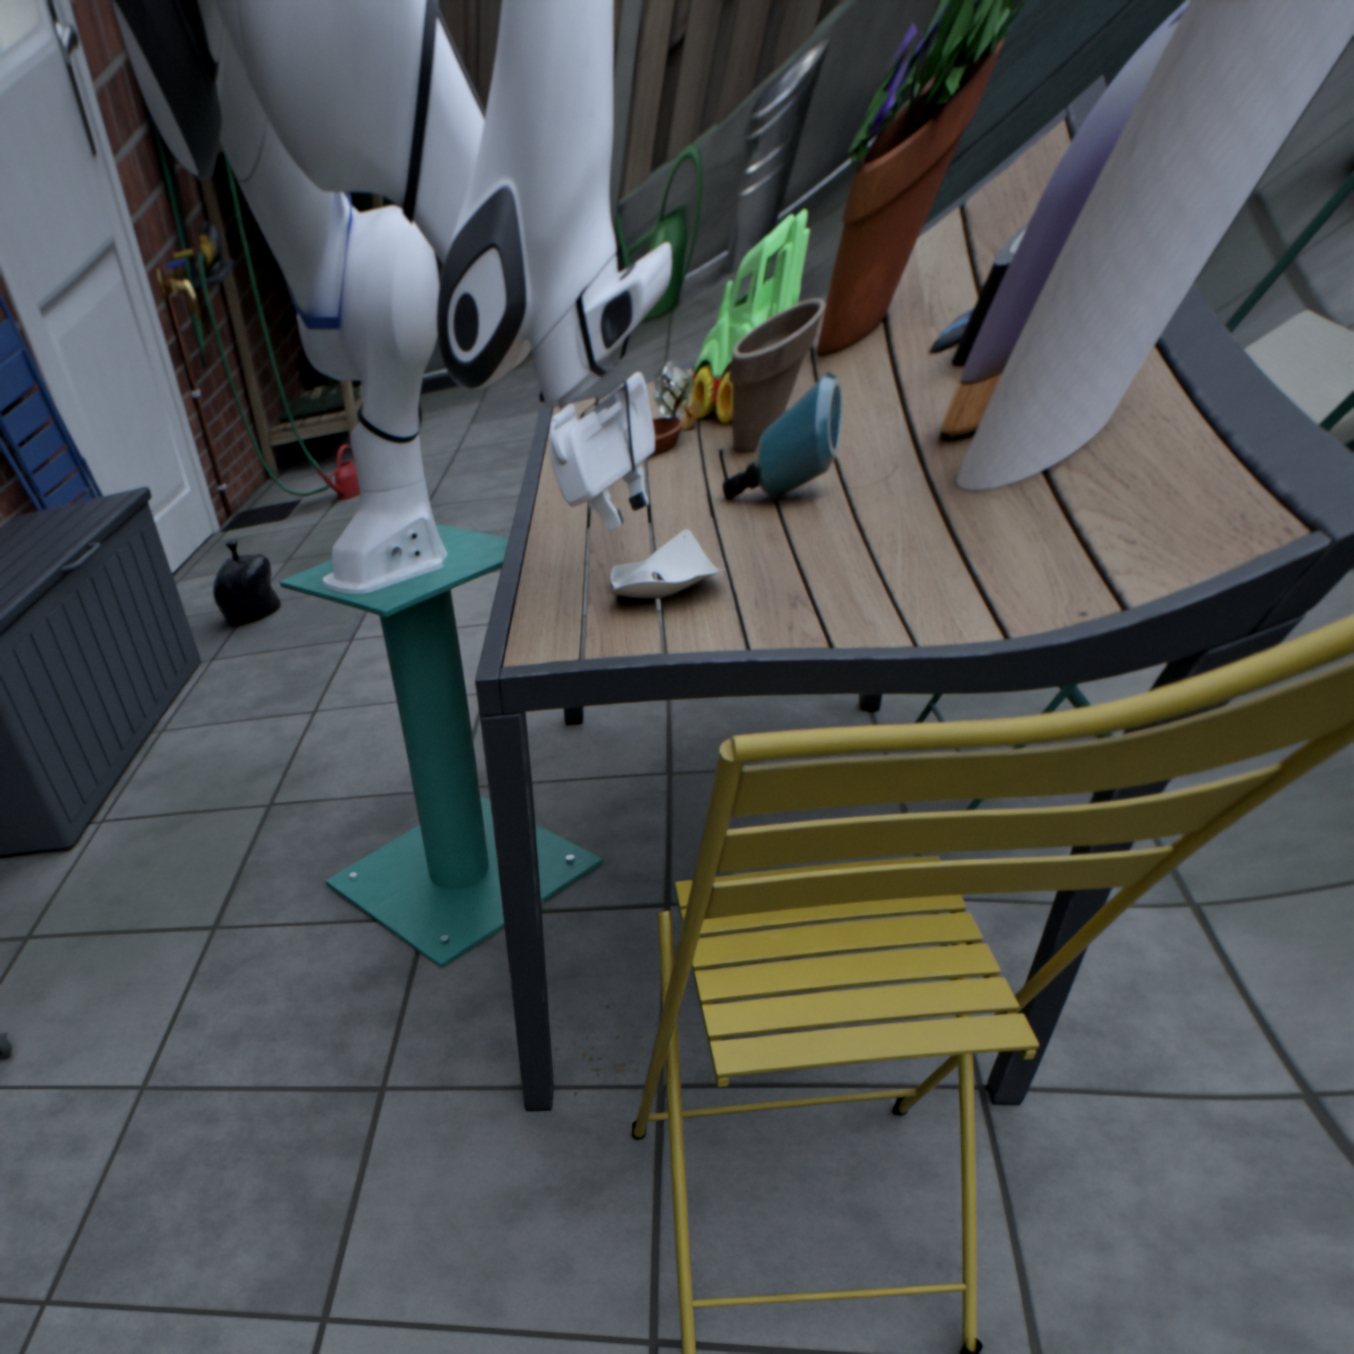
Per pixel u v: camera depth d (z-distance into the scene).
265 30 0.915
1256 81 0.980
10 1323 1.548
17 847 2.452
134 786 2.594
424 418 4.851
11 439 2.647
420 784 1.828
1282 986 1.460
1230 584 0.852
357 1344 1.396
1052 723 0.551
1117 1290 1.217
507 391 4.856
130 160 3.528
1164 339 1.146
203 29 0.993
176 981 2.018
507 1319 1.375
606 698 1.015
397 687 1.683
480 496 3.730
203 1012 1.938
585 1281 1.388
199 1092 1.796
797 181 4.955
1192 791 0.632
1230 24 0.975
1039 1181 1.340
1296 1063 1.369
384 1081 1.721
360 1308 1.435
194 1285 1.522
